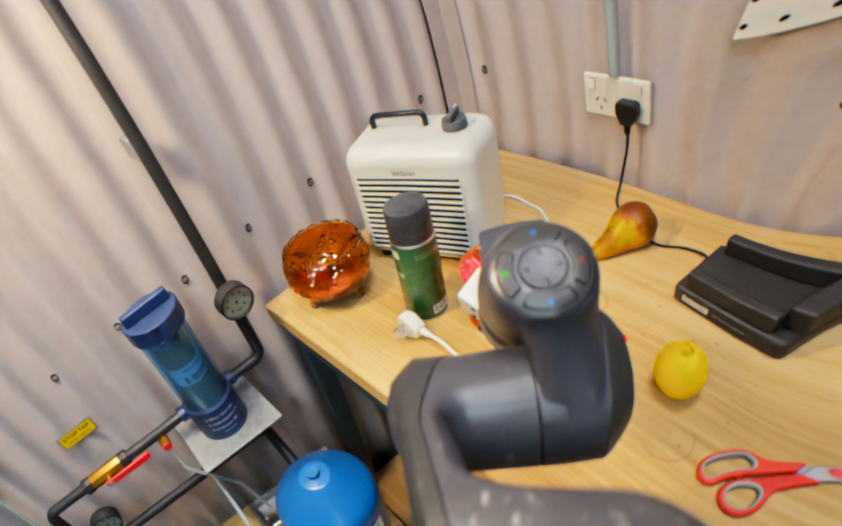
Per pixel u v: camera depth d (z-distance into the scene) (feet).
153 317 2.609
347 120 2.799
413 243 2.127
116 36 2.168
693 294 1.616
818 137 1.410
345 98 2.722
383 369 2.403
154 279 2.903
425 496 0.845
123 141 2.347
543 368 0.992
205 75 2.400
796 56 1.330
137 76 2.301
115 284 2.822
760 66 1.417
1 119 2.195
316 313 2.896
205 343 3.261
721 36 1.422
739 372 1.415
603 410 0.940
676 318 1.693
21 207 2.471
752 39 1.386
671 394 1.473
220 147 2.653
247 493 4.323
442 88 2.934
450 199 2.244
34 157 2.349
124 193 2.618
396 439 1.234
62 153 2.383
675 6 1.491
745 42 1.398
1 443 3.129
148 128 2.490
